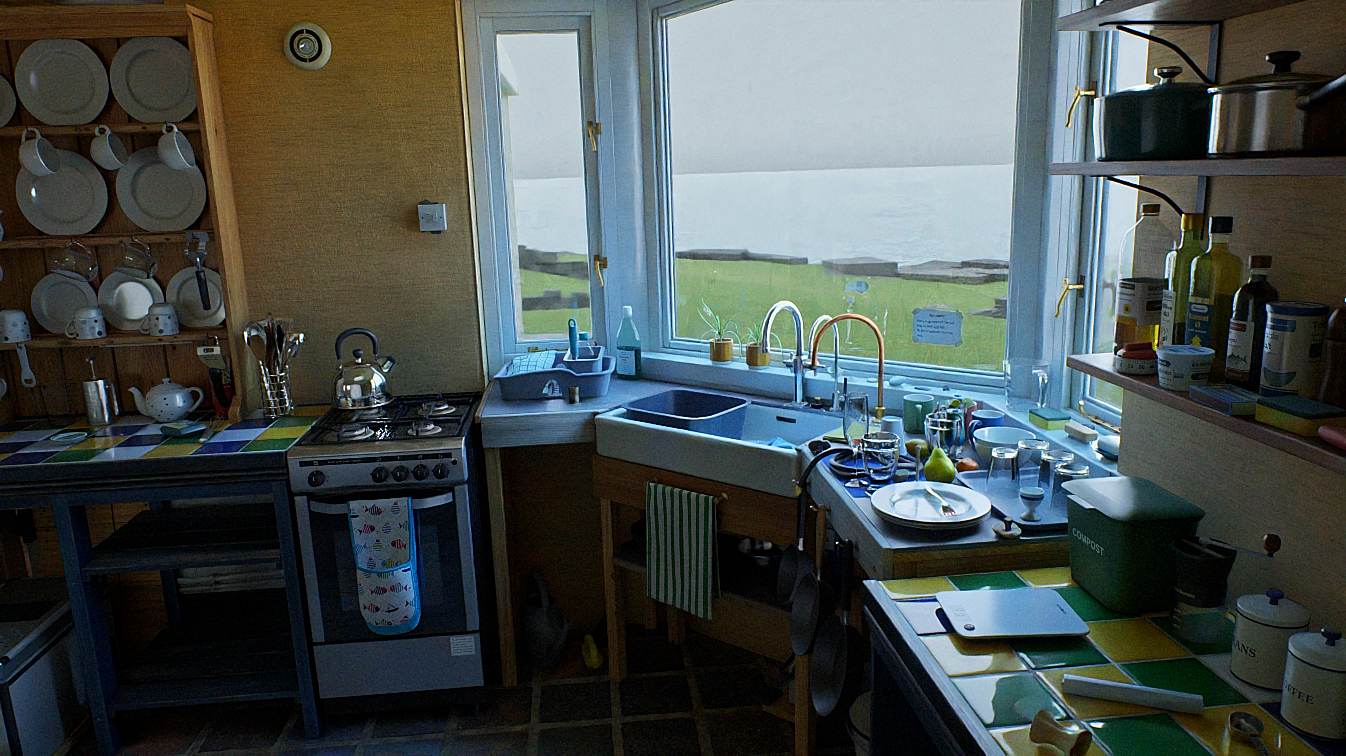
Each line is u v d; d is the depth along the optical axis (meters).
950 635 1.577
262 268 3.143
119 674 3.172
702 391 3.111
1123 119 1.502
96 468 2.624
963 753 1.341
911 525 1.879
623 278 3.400
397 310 3.221
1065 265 2.382
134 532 2.974
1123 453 1.953
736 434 2.931
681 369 3.276
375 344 3.096
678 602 2.796
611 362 3.237
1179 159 1.481
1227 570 1.491
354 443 2.736
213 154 2.920
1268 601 1.397
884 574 1.833
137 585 3.320
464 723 2.951
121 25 2.783
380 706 2.916
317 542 2.753
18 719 2.608
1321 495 1.422
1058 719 1.330
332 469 2.696
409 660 2.863
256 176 3.079
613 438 2.911
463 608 2.845
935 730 1.485
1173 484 1.788
